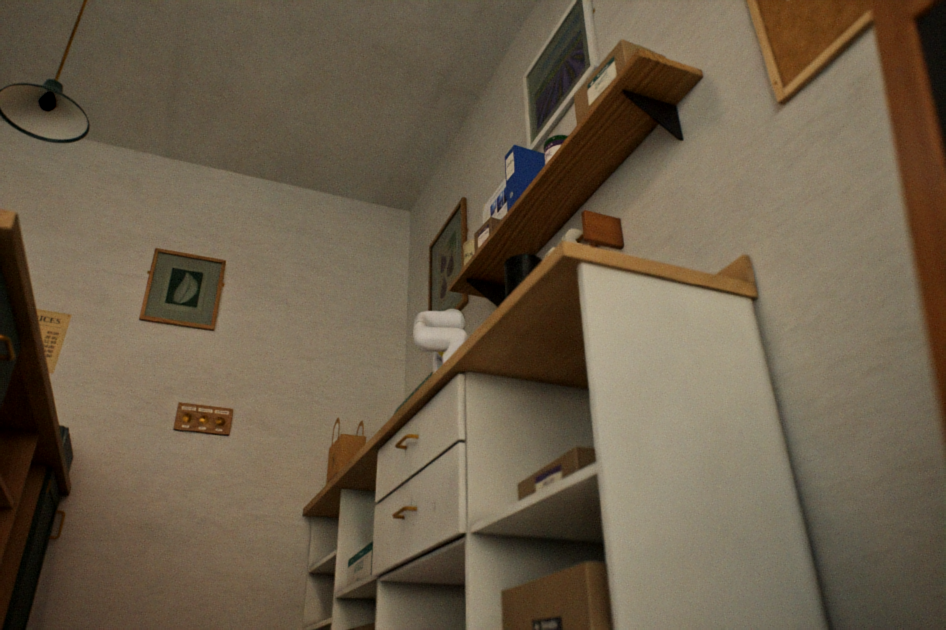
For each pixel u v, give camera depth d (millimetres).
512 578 1694
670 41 2093
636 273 1477
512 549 1727
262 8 3161
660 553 1198
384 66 3455
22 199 3606
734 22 1833
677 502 1257
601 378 1321
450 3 3146
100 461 3191
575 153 2173
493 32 3284
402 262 4284
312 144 3934
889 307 1277
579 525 1636
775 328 1516
